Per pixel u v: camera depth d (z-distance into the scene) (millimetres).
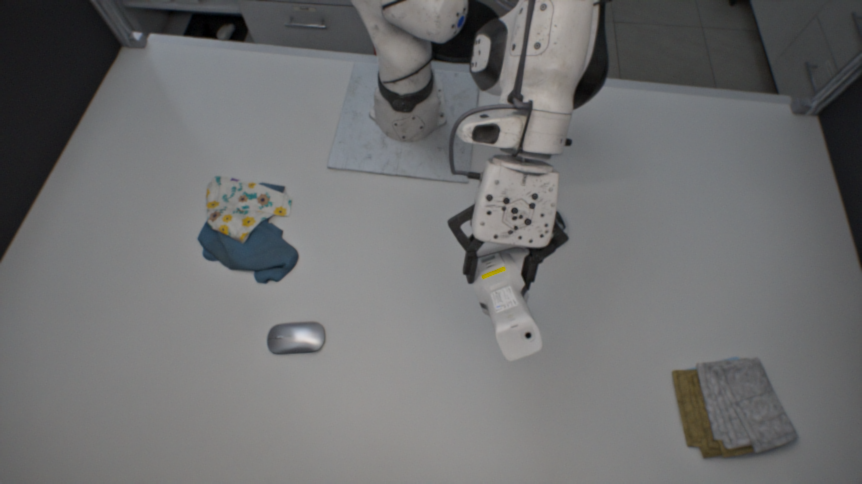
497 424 836
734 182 1055
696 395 834
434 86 1050
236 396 855
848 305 932
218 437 826
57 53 1042
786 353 891
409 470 804
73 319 916
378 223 1009
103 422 836
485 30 570
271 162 1076
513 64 518
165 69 1197
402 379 869
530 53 500
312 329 890
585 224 1009
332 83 1178
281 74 1191
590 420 839
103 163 1074
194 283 949
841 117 1063
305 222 1009
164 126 1119
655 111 1142
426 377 871
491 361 883
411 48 895
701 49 2344
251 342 898
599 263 970
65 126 1085
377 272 960
